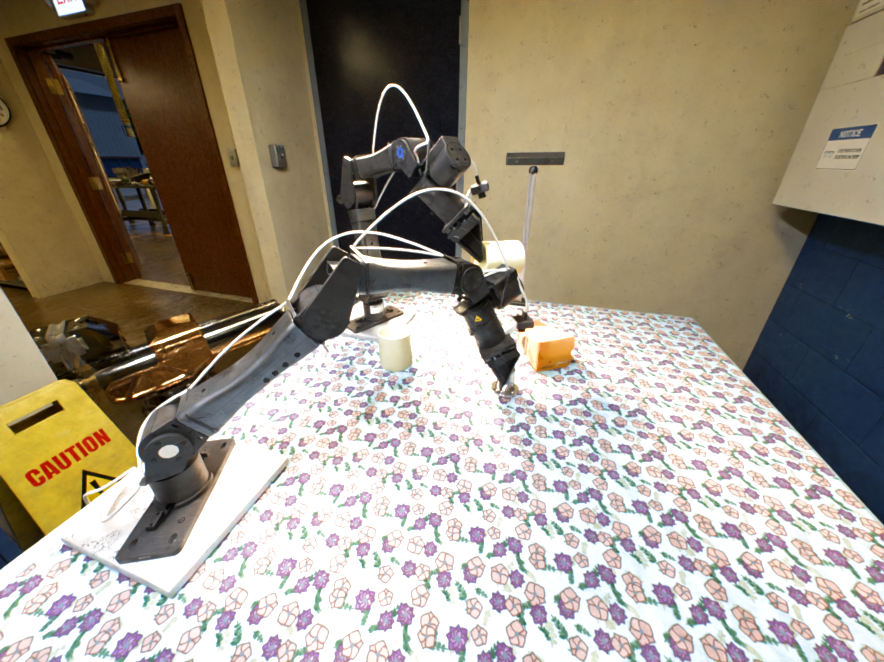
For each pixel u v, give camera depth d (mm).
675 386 742
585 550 431
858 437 1217
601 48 1530
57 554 431
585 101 1629
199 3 2030
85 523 453
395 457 569
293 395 722
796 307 1582
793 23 1318
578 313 1100
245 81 1629
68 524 470
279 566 416
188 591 393
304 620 367
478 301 616
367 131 2027
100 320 1506
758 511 478
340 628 361
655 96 1539
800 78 1372
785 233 1595
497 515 475
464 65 1724
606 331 983
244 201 2545
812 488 510
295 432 623
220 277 3120
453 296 1245
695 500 494
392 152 694
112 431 1025
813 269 1514
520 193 1897
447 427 632
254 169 1796
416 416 660
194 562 408
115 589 395
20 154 2906
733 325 1830
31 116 2899
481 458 566
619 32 1488
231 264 3003
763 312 1759
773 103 1427
